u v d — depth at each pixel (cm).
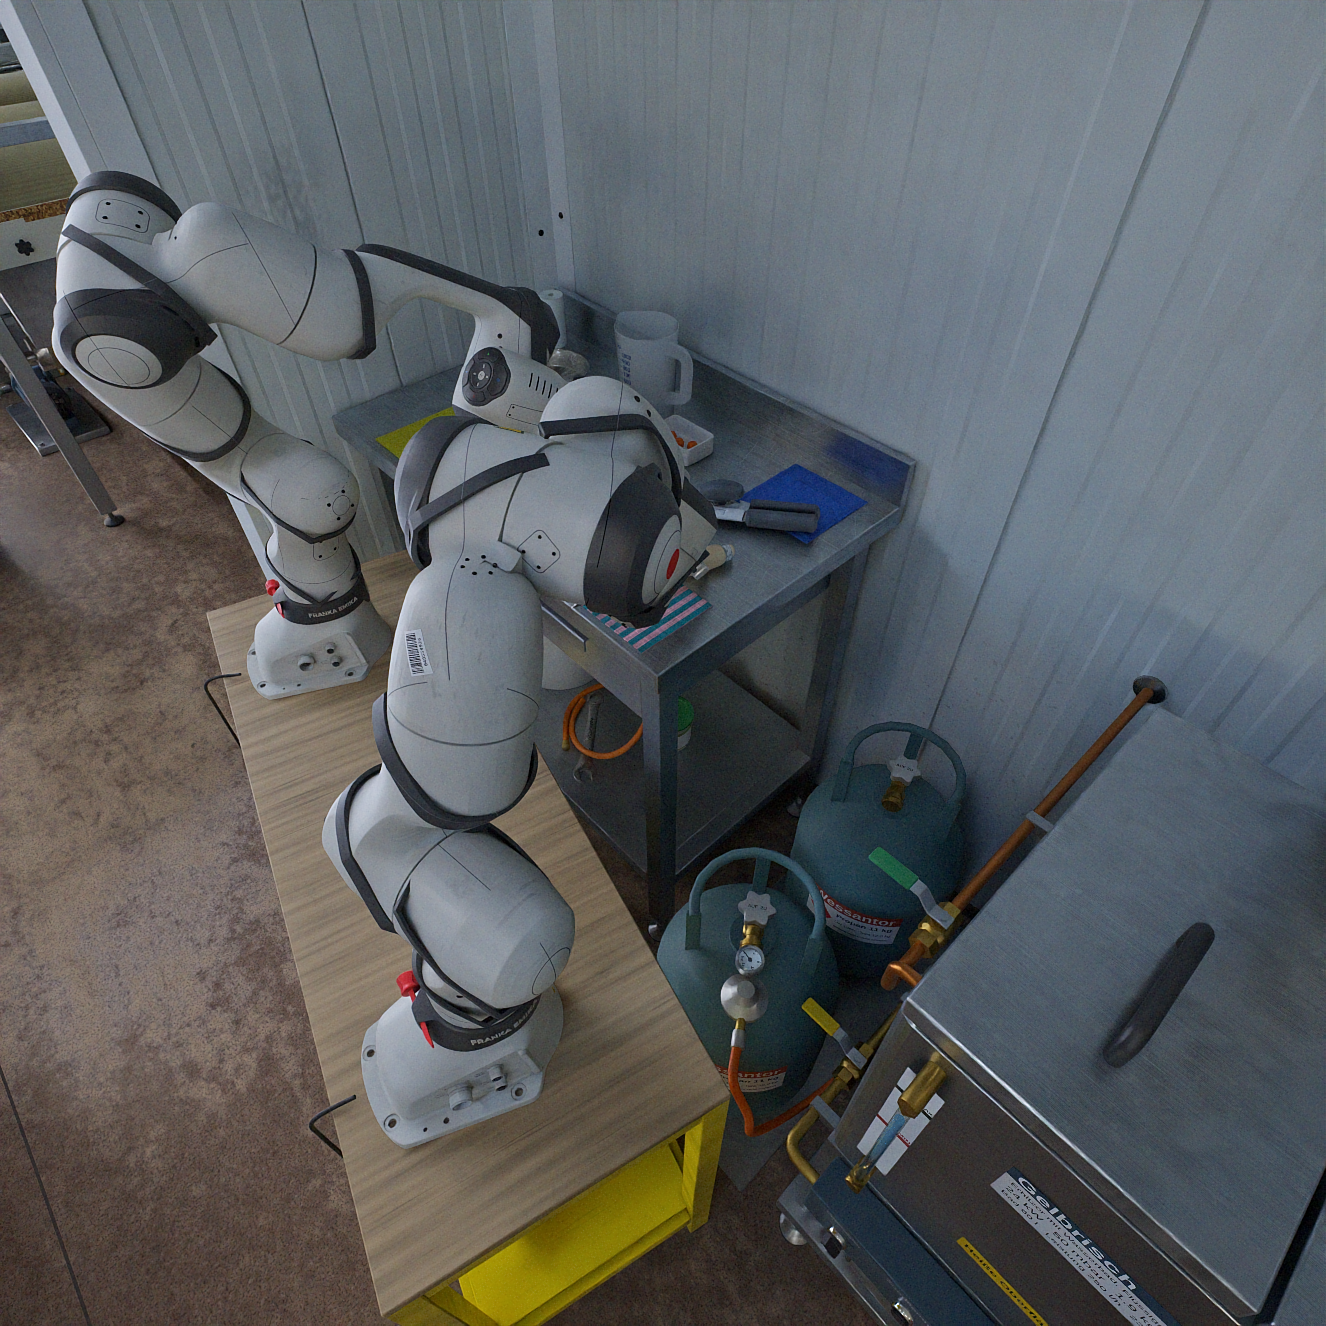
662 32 125.4
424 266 92.2
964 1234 90.4
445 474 58.3
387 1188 84.6
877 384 128.0
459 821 59.9
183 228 78.2
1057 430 110.5
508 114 149.0
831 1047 161.9
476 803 60.3
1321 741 106.0
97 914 182.6
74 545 270.1
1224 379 93.6
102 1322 135.2
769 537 128.4
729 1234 142.0
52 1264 140.4
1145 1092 68.6
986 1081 70.7
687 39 122.6
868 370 128.0
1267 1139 66.4
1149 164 88.6
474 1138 87.6
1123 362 100.2
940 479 128.2
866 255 118.4
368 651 132.5
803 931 130.0
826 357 132.9
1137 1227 65.1
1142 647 117.6
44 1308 136.5
